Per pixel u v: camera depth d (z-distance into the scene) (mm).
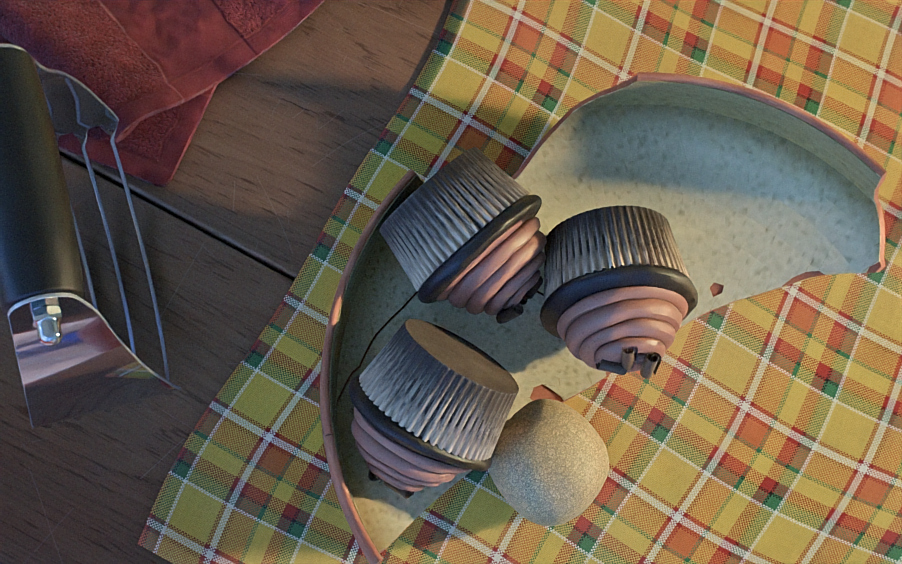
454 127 847
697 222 816
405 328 741
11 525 797
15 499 801
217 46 853
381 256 800
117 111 829
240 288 827
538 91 852
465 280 757
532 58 857
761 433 802
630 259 752
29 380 719
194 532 794
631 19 862
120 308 826
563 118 820
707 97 806
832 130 784
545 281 778
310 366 815
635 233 762
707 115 816
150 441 807
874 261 800
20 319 682
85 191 843
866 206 802
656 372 766
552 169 818
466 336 803
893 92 848
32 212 674
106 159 843
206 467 802
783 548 787
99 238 836
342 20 865
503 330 806
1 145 681
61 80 759
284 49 862
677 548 788
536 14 863
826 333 815
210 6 857
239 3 859
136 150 844
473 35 861
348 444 776
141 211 839
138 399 770
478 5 865
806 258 807
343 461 772
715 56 855
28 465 805
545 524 771
